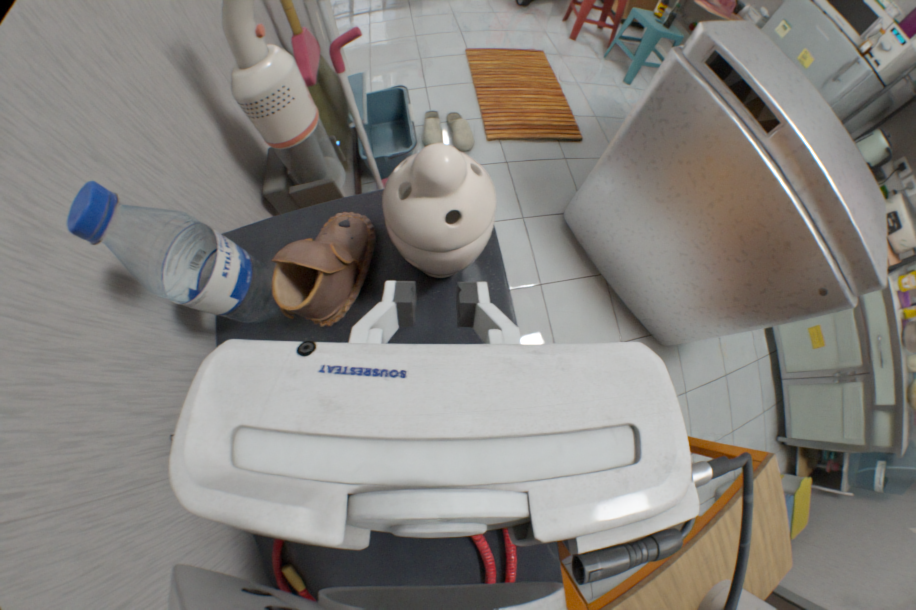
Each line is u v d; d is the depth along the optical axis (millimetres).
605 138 1415
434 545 254
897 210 436
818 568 475
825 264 388
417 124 1360
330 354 110
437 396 103
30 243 65
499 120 1365
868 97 375
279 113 284
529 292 1236
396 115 1321
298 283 244
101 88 98
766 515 349
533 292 1236
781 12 482
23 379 56
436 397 103
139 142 165
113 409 134
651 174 714
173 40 167
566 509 80
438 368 111
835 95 468
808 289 461
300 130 328
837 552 462
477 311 150
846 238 326
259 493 67
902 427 394
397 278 298
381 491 72
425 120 1291
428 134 1287
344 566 242
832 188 307
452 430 96
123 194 156
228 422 86
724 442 1164
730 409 1195
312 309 223
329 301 240
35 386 66
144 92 153
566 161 1365
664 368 119
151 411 176
